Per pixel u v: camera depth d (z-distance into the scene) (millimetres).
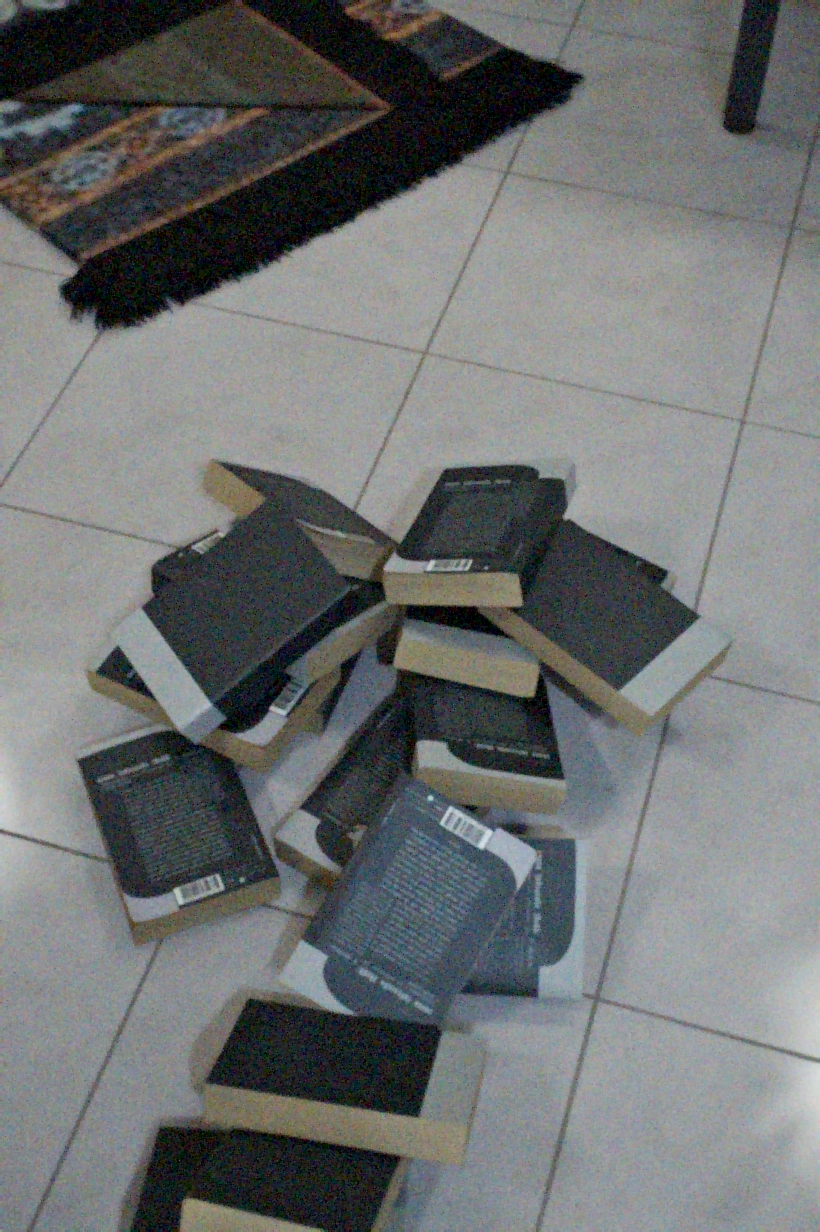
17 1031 1174
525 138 1882
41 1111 1137
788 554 1479
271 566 1270
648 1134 1133
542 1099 1148
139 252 1711
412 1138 1028
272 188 1785
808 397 1612
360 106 1880
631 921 1239
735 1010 1194
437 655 1289
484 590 1264
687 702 1371
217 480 1414
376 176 1809
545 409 1595
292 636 1240
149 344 1646
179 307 1683
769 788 1318
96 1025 1178
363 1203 989
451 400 1601
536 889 1182
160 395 1599
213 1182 995
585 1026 1184
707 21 2048
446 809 1157
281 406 1592
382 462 1545
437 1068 1081
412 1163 1118
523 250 1752
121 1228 1087
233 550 1286
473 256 1744
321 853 1237
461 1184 1109
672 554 1477
